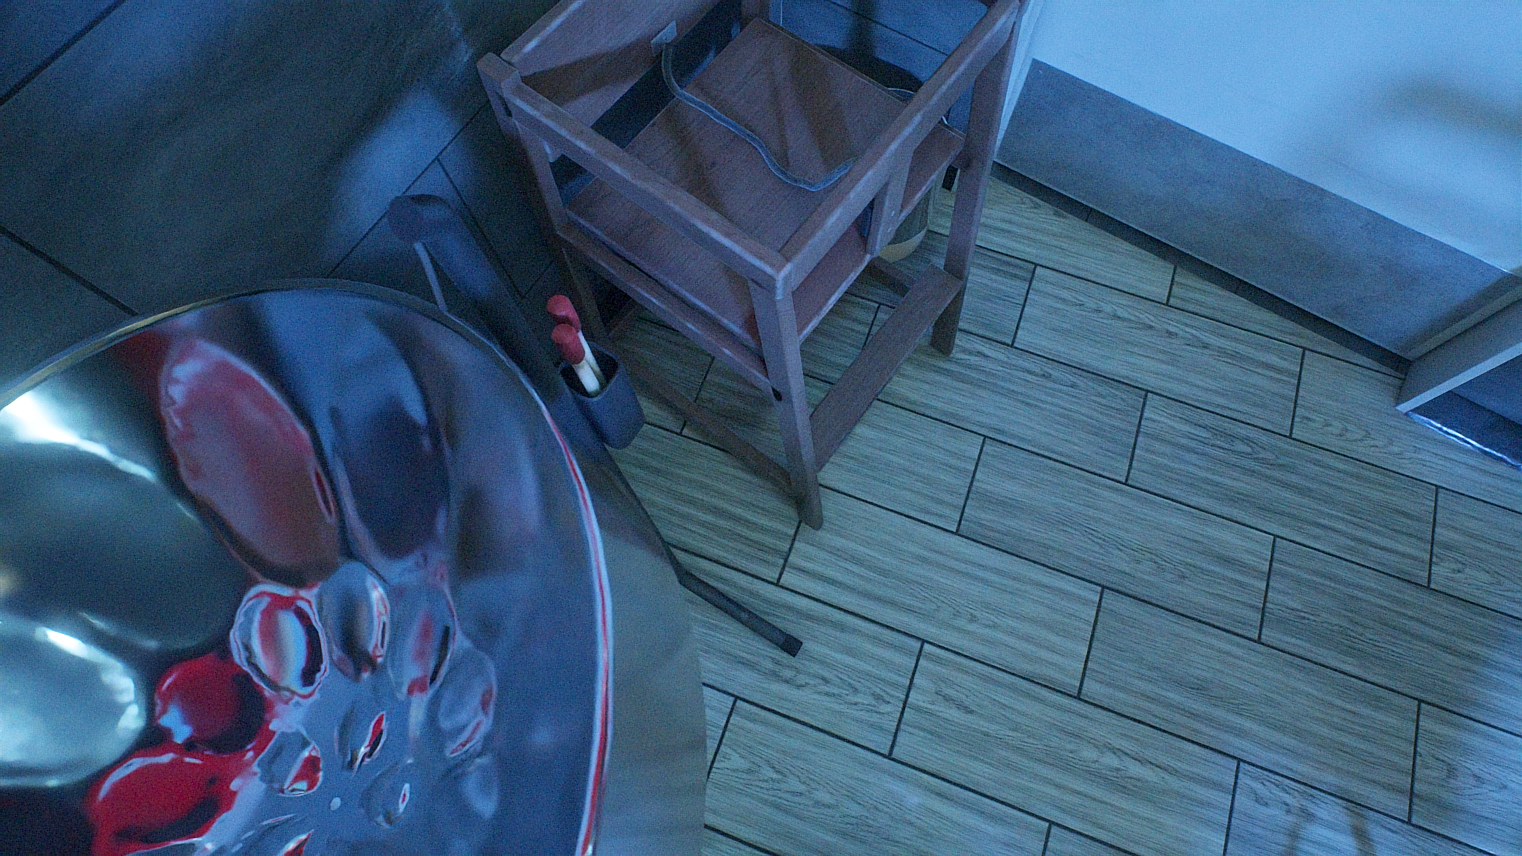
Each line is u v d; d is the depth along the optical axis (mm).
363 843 513
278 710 562
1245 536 1326
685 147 973
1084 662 1257
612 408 639
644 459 1369
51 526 535
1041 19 1262
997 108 913
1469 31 966
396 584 554
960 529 1329
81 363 521
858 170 712
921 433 1387
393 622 556
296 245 762
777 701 1235
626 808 329
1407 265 1270
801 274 710
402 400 505
